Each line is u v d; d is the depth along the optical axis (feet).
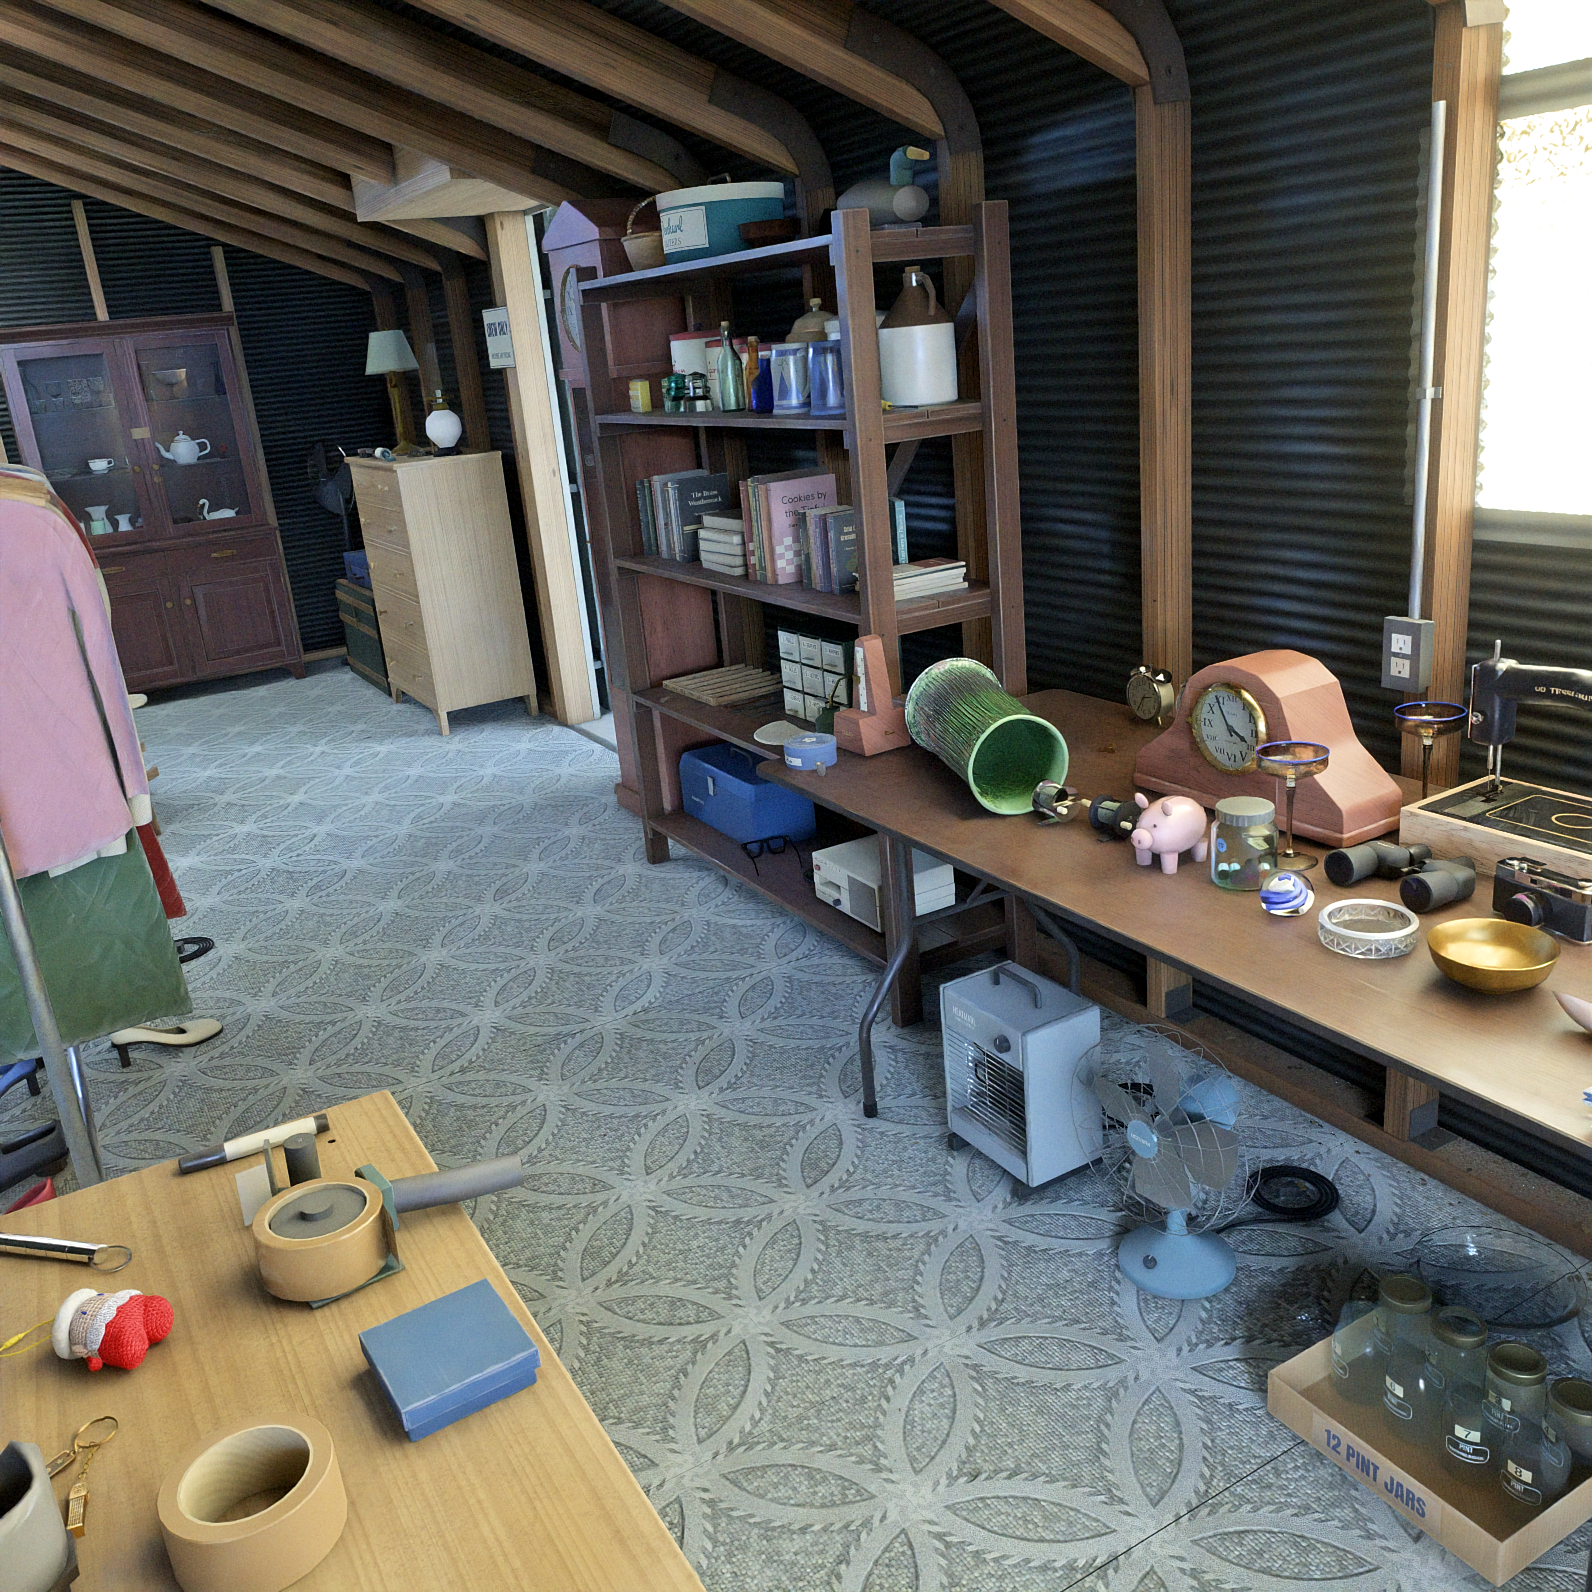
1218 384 8.662
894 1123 9.332
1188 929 6.112
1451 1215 7.911
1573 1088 4.687
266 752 19.951
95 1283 3.755
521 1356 3.187
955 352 10.014
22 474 9.369
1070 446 9.940
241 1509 2.960
